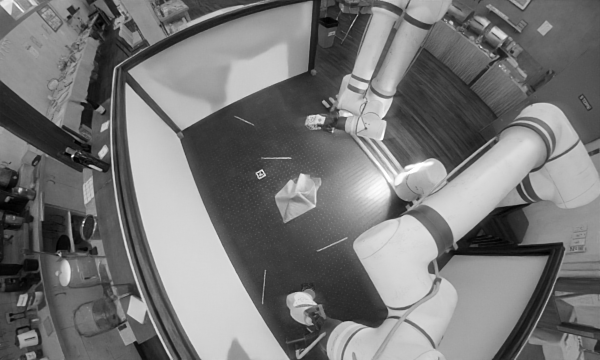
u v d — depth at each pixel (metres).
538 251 0.400
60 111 1.646
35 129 0.655
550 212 0.962
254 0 3.762
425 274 0.233
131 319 0.637
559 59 1.420
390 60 0.676
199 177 1.073
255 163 1.099
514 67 1.799
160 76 0.770
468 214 0.223
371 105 0.800
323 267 0.913
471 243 1.757
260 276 0.899
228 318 0.565
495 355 0.262
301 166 1.091
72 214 1.493
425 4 0.396
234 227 0.979
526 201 0.313
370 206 1.014
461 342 0.408
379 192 1.040
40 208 1.021
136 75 0.678
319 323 0.356
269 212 1.006
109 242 0.756
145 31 1.464
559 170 0.197
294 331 0.808
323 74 2.585
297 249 0.943
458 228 0.225
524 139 0.215
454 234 0.226
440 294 0.235
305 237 0.963
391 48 0.637
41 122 0.718
